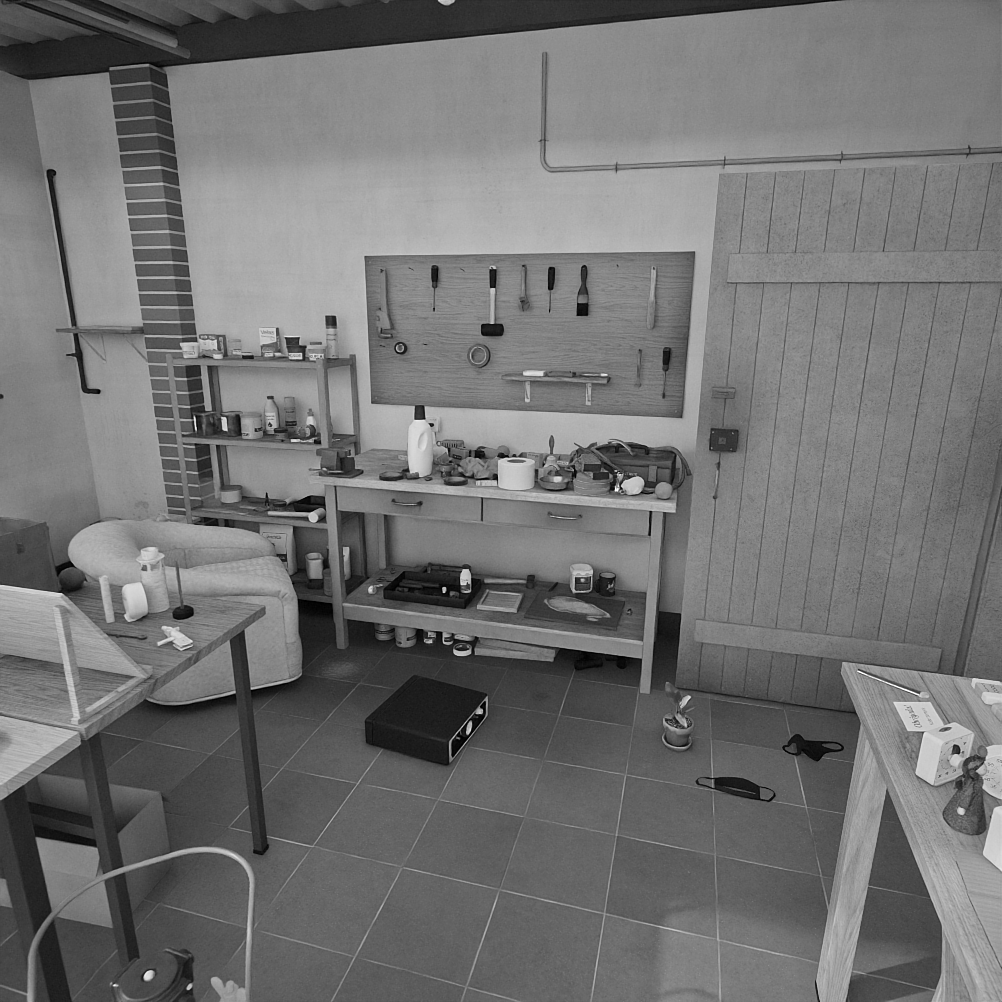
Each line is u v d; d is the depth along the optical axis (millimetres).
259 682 2833
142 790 1942
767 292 2455
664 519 3206
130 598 1744
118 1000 1007
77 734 1310
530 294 3170
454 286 3254
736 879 1973
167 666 1554
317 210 3350
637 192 2951
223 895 1905
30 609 1337
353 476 2970
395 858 2038
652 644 2857
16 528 1746
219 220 3501
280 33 3096
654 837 2128
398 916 1843
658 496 2662
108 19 2388
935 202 2252
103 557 2554
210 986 1649
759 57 2706
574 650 3296
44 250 3739
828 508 2596
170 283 3536
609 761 2485
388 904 1880
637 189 2948
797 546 2664
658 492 2650
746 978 1679
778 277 2419
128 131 3373
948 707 1328
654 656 3245
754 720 2742
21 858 1345
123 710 1416
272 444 3377
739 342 2524
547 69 2917
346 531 3794
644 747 2566
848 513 2582
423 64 3043
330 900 1892
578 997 1630
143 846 1876
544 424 3334
